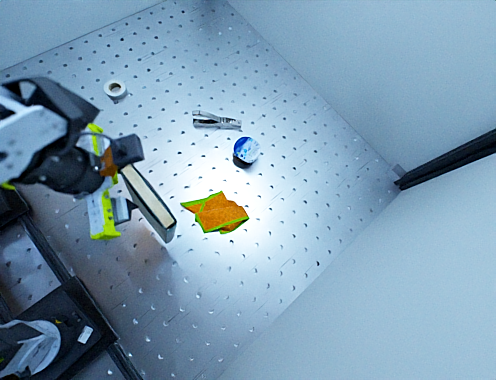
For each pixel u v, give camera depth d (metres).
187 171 0.747
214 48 0.897
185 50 0.881
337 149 0.841
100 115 0.762
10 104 0.245
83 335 0.557
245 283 0.676
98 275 0.633
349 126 0.876
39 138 0.243
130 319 0.615
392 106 0.712
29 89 0.755
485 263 0.301
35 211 0.657
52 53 0.802
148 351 0.600
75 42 0.826
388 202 0.808
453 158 0.628
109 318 0.609
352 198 0.795
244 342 0.633
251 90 0.865
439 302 0.301
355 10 0.630
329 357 0.363
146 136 0.762
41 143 0.248
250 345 0.630
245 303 0.661
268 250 0.710
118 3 0.831
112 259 0.649
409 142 0.740
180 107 0.807
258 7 0.868
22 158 0.237
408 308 0.331
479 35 0.484
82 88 0.789
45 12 0.721
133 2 0.860
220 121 0.802
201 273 0.668
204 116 0.745
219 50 0.897
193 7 0.949
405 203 0.697
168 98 0.811
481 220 0.379
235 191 0.749
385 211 0.768
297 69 0.906
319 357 0.380
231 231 0.710
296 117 0.857
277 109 0.856
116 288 0.630
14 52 0.746
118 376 0.578
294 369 0.401
